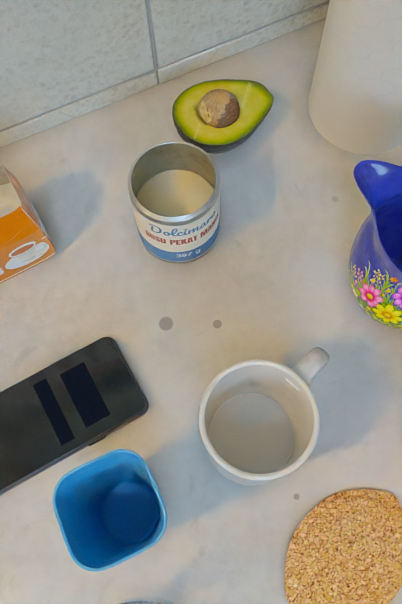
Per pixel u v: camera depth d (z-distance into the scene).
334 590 0.438
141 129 0.581
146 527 0.456
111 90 0.576
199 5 0.533
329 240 0.538
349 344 0.506
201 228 0.481
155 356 0.504
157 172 0.515
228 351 0.505
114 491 0.465
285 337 0.508
